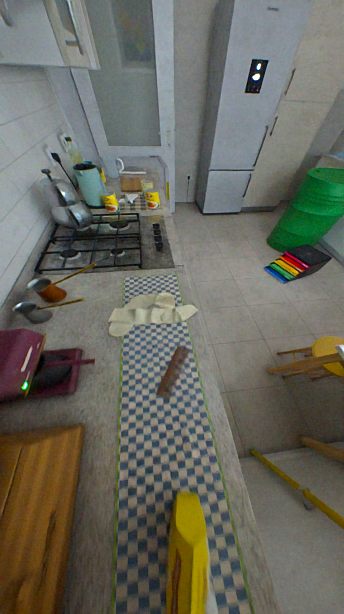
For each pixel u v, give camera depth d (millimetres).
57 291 617
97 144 1967
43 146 929
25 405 438
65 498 309
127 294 667
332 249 2287
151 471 372
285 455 1006
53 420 421
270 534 523
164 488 357
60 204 759
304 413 1188
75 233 856
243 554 311
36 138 877
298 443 1088
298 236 2047
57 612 259
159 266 766
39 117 931
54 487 288
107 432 410
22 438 310
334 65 1620
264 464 956
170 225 986
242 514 340
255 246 2362
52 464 290
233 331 1556
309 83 1703
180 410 441
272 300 1790
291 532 520
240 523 333
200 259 2155
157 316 601
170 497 350
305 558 442
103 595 282
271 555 460
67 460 328
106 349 533
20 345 317
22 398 425
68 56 540
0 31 491
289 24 1374
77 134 1905
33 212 775
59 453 310
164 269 761
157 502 345
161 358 520
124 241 872
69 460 334
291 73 1634
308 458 961
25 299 638
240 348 1460
